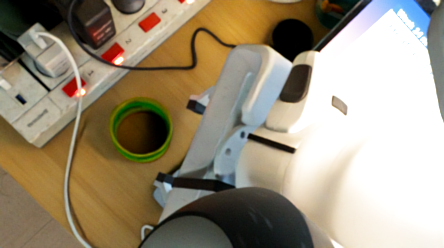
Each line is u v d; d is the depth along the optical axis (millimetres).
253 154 293
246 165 295
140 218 519
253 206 171
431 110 434
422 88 425
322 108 298
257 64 361
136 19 540
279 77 349
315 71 297
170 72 546
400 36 407
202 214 170
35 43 435
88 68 486
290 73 311
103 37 469
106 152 522
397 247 213
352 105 327
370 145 240
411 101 442
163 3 509
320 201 251
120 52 487
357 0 498
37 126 470
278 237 158
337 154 253
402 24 399
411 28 396
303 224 166
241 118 355
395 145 232
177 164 534
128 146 527
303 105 290
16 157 504
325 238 179
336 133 269
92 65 487
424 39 394
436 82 142
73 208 508
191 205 182
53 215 504
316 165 258
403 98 446
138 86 537
